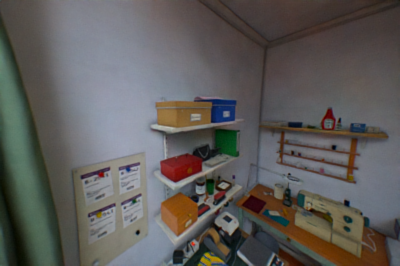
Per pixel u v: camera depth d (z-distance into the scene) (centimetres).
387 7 116.6
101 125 66.5
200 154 96.8
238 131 107.8
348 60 132.5
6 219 35.5
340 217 115.4
